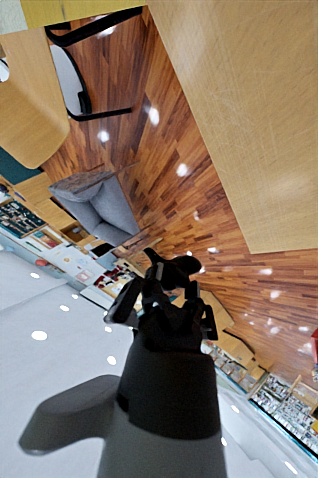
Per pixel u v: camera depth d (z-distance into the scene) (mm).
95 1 182
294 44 118
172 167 910
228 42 135
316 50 115
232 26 128
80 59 723
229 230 1052
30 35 458
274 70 133
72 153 1493
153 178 1087
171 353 81
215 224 1088
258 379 6762
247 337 3561
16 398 1154
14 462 862
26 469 868
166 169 950
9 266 3377
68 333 2494
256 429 3810
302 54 119
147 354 84
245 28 125
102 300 5595
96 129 1033
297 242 253
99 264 5674
